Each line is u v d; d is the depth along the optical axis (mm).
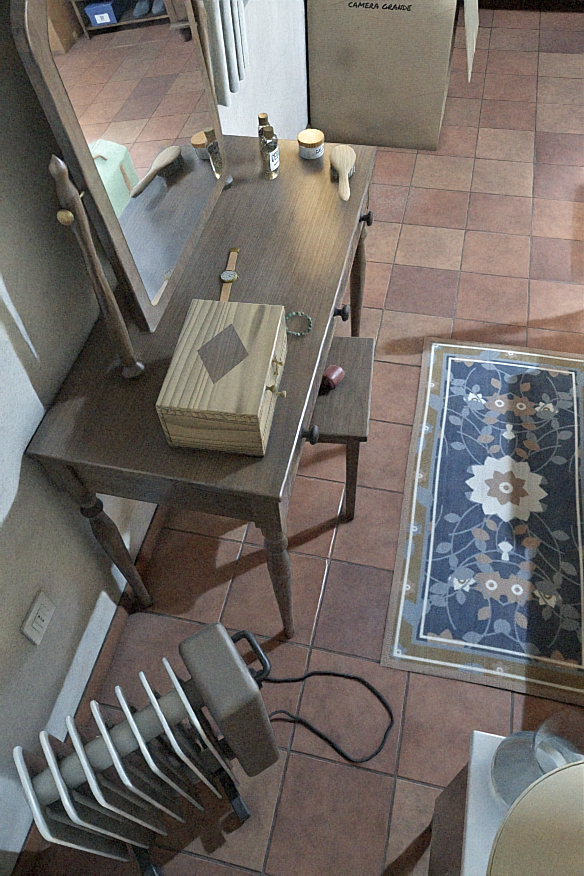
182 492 1211
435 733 1582
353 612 1765
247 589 1819
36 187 1108
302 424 1198
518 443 2038
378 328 2363
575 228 2617
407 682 1655
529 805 637
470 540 1860
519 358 2237
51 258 1183
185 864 1456
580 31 3549
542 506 1909
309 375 1251
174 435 1138
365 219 1633
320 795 1519
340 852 1453
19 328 1122
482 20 3680
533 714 1594
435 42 2621
